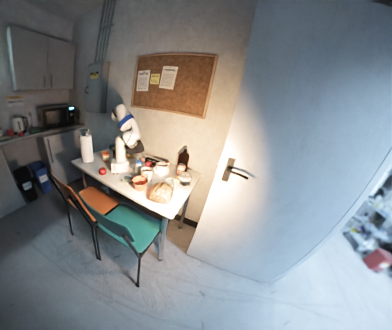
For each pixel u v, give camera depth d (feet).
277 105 1.662
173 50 2.880
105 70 3.675
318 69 1.134
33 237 2.774
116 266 3.146
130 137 2.651
